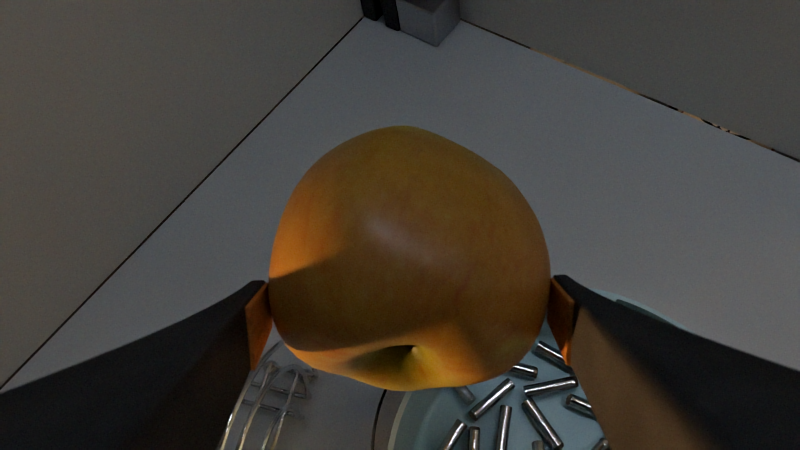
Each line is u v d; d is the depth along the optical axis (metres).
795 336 0.363
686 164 0.429
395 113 0.485
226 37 0.427
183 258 0.446
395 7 0.506
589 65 0.473
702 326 0.373
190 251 0.448
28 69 0.326
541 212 0.426
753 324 0.370
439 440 0.298
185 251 0.449
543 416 0.289
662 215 0.413
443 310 0.124
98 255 0.429
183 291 0.433
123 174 0.412
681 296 0.384
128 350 0.108
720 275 0.387
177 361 0.103
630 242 0.406
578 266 0.403
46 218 0.380
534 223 0.146
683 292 0.385
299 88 0.512
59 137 0.360
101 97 0.370
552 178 0.438
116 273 0.447
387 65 0.511
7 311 0.390
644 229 0.409
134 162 0.414
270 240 0.444
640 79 0.452
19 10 0.308
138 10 0.362
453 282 0.123
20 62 0.321
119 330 0.425
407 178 0.129
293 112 0.500
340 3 0.509
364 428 0.371
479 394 0.306
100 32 0.349
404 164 0.133
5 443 0.077
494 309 0.127
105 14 0.346
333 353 0.134
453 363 0.135
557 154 0.447
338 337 0.128
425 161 0.135
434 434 0.300
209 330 0.117
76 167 0.379
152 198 0.444
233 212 0.460
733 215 0.406
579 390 0.301
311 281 0.125
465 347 0.129
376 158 0.134
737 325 0.371
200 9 0.397
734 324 0.371
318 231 0.126
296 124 0.493
